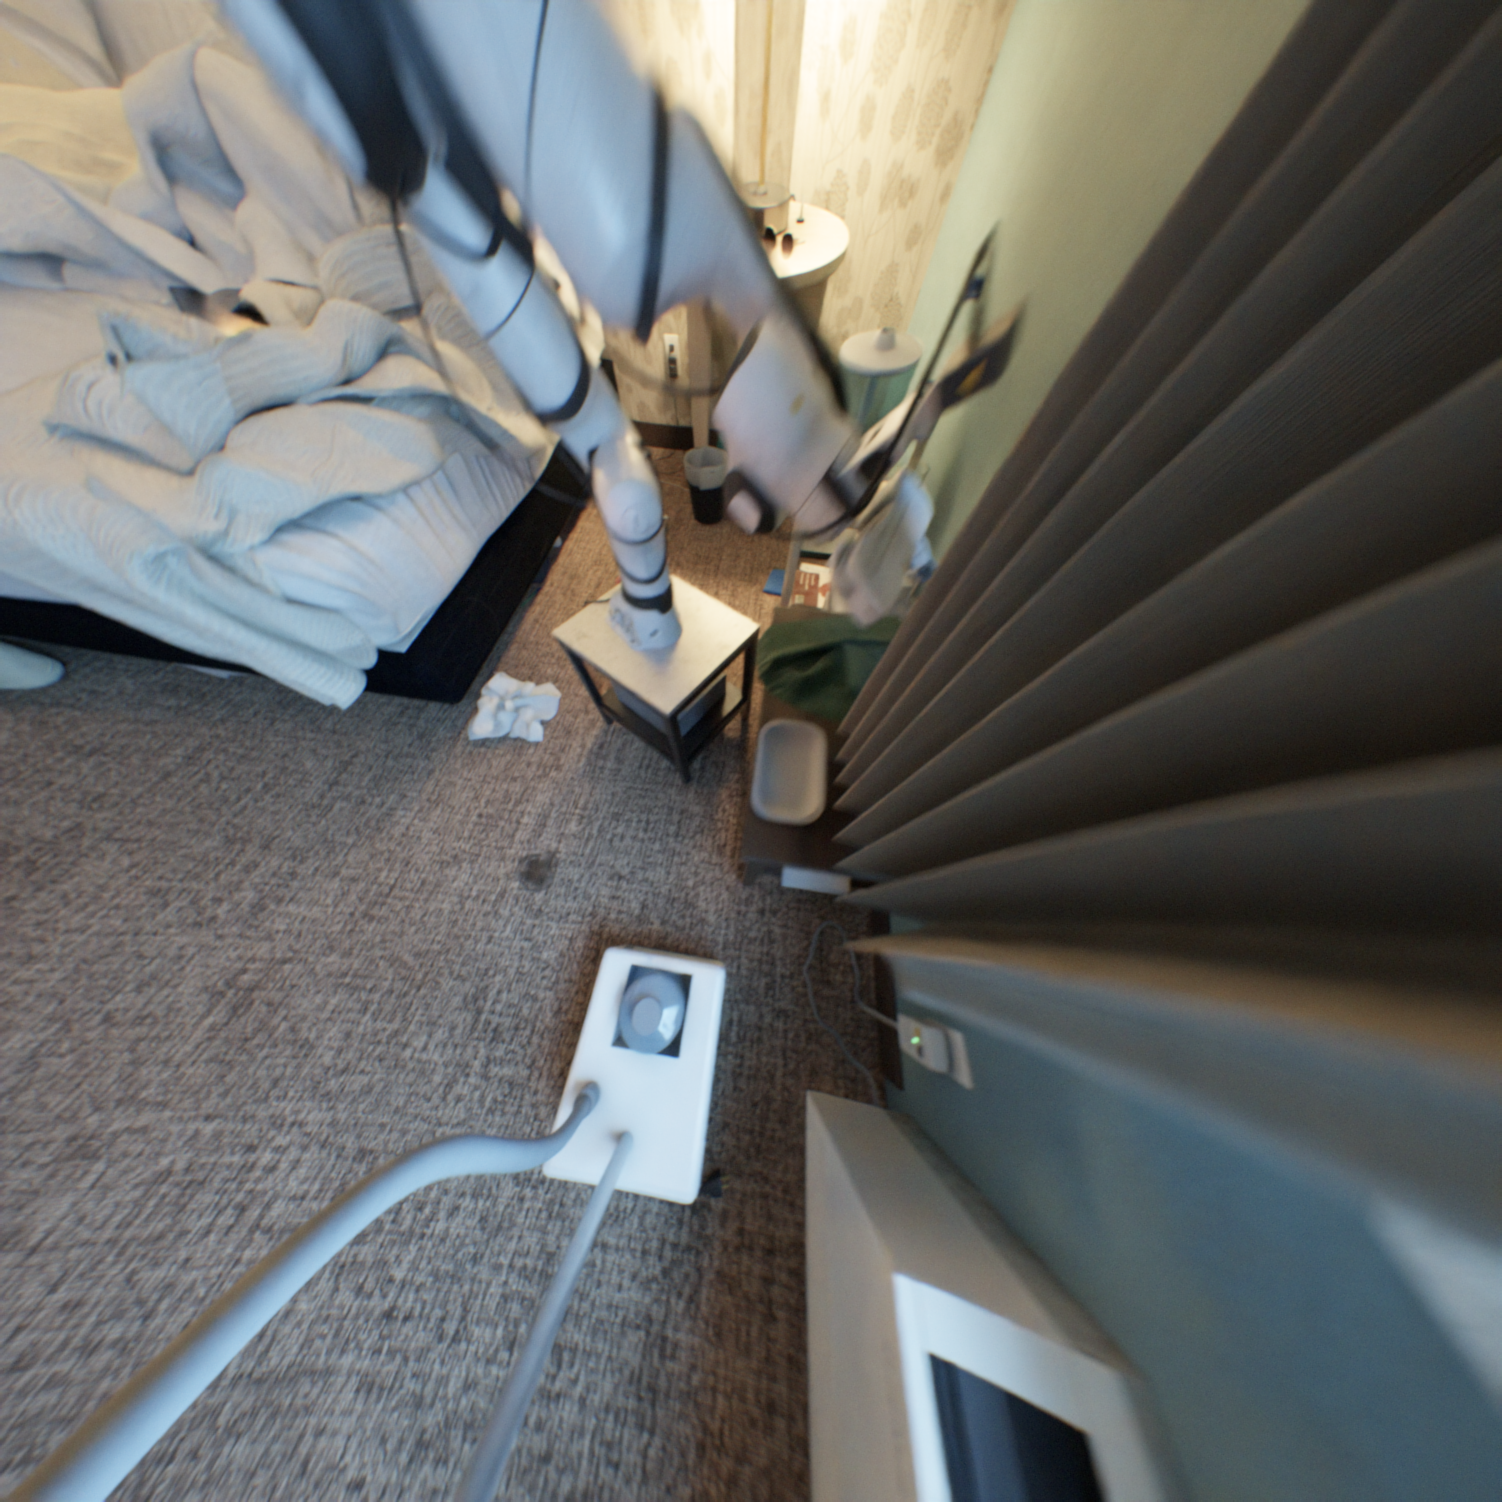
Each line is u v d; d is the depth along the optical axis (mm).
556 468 1483
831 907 1047
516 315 441
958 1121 630
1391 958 158
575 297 1514
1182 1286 376
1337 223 131
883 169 1482
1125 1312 417
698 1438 705
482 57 282
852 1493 496
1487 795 90
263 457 791
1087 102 817
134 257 1151
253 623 862
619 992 781
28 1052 941
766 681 662
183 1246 808
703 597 986
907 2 1328
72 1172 859
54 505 768
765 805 544
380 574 880
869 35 1356
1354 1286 303
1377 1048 95
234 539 756
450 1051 901
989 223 1108
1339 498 111
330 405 875
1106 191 691
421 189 353
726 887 1068
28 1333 790
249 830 1141
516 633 1522
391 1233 792
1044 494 211
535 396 497
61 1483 166
